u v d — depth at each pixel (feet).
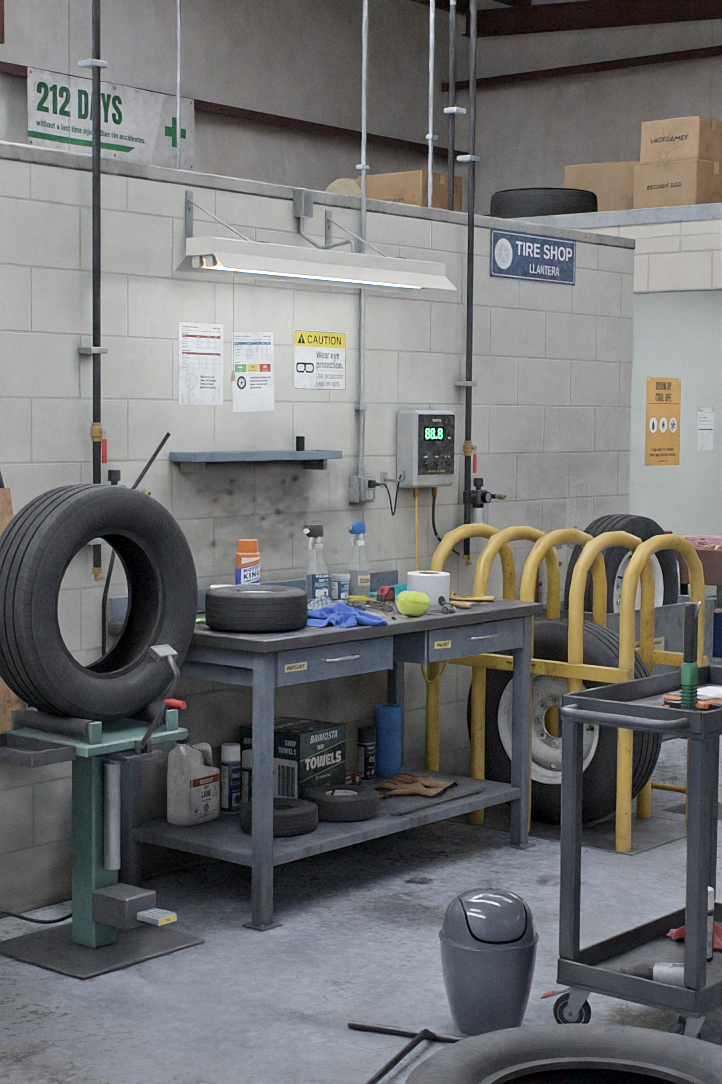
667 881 20.226
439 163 49.987
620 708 14.657
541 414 25.586
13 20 38.335
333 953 17.420
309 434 21.788
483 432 24.533
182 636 17.761
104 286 19.138
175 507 20.117
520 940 15.020
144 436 19.697
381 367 22.776
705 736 14.195
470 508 24.395
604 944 15.712
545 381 25.620
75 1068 14.315
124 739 16.932
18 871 18.651
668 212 33.602
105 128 39.655
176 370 20.018
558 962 15.172
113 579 19.456
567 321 25.972
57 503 16.730
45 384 18.588
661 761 27.237
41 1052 14.665
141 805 19.954
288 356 21.425
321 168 46.142
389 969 16.936
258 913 18.243
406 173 38.859
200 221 20.183
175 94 42.104
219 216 20.410
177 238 19.923
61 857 19.094
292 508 21.621
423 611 19.993
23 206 18.246
